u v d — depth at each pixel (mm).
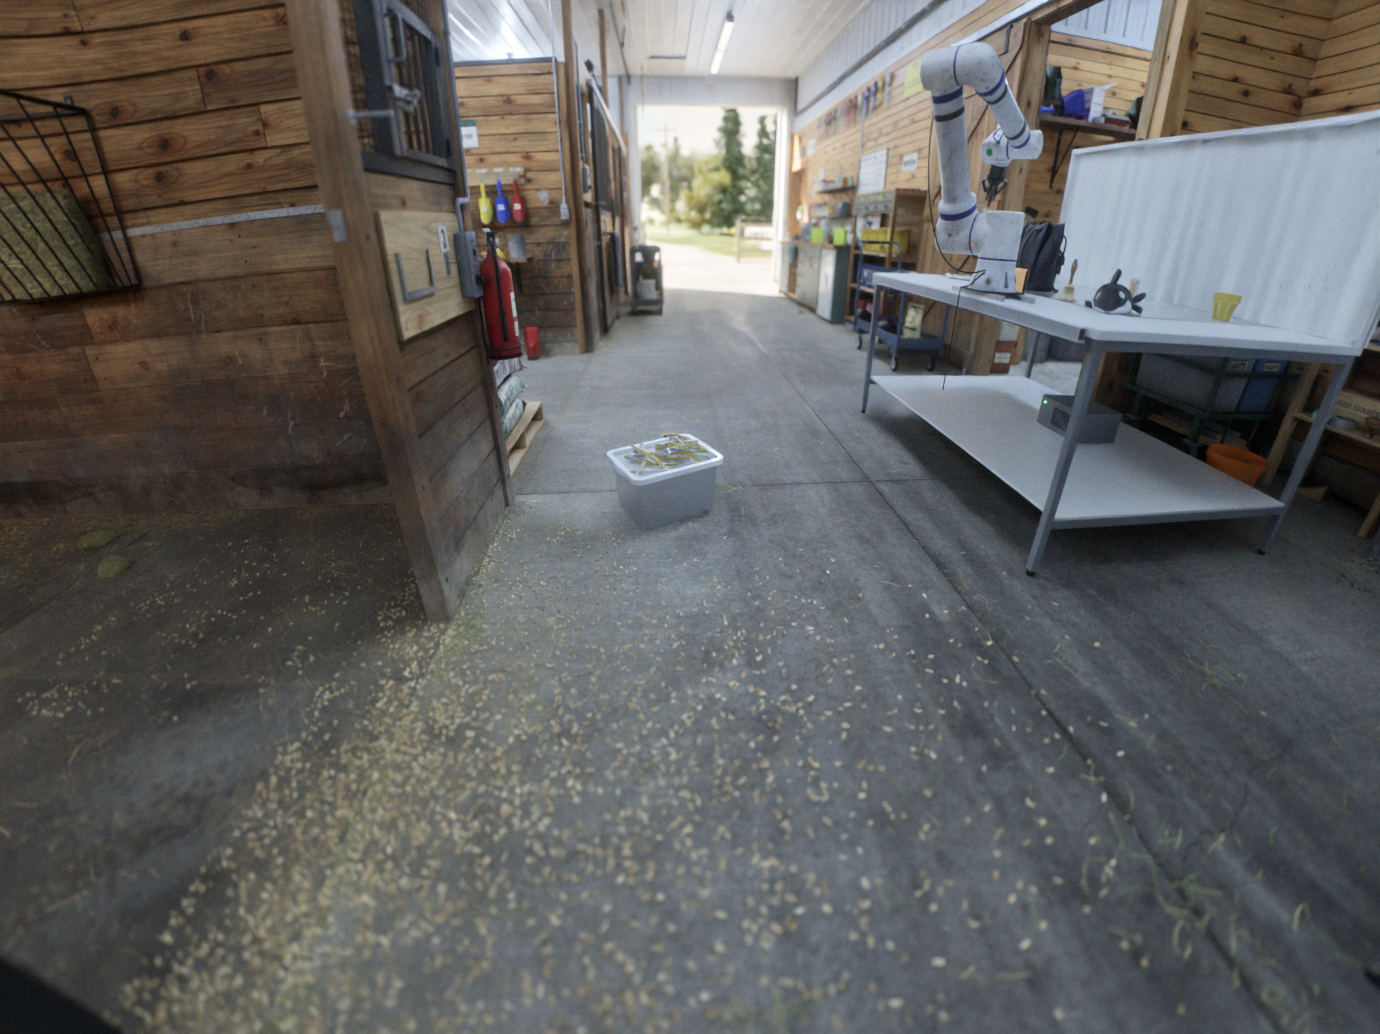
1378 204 1457
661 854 1011
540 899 929
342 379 2078
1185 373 2552
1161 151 2309
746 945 867
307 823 1024
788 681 1418
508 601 1719
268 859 947
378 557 1940
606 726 1286
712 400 3696
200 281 1852
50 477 2111
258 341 1974
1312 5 2174
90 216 1693
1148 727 1232
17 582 1717
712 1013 776
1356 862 876
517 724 1285
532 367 4623
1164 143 2286
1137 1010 729
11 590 1670
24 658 1368
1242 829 971
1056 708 1306
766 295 9511
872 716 1309
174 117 1608
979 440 2367
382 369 1276
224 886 889
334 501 2309
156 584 1748
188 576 1800
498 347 1986
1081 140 4576
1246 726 1204
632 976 824
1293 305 1768
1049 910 886
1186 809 1029
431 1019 750
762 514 2243
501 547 2011
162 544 1991
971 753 1201
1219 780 1080
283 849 969
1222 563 1873
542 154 4305
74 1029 415
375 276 1219
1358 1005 687
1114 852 967
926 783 1138
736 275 13636
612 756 1211
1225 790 1056
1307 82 2331
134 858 907
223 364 1995
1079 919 866
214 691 1323
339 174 1078
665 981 818
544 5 6061
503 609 1682
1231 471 2094
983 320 4206
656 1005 787
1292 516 2206
